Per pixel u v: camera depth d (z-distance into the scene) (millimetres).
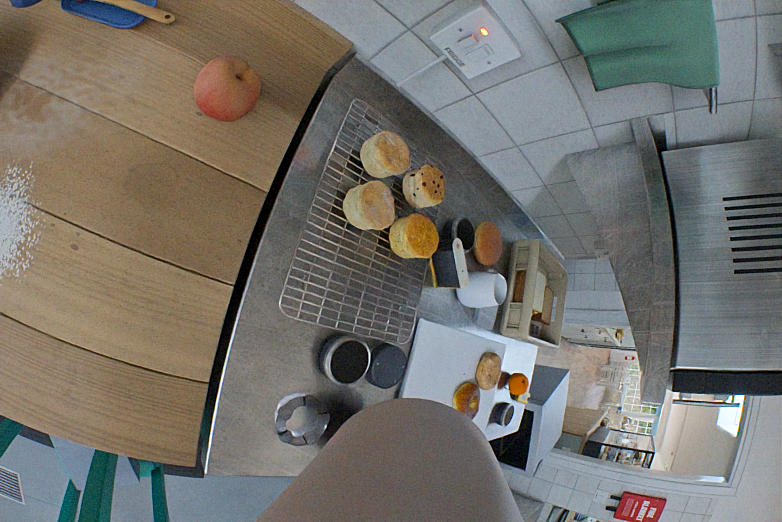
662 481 786
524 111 408
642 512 757
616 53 204
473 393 556
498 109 424
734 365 168
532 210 704
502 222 736
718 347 195
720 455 1398
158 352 258
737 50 116
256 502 1049
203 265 300
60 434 158
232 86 253
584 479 1150
